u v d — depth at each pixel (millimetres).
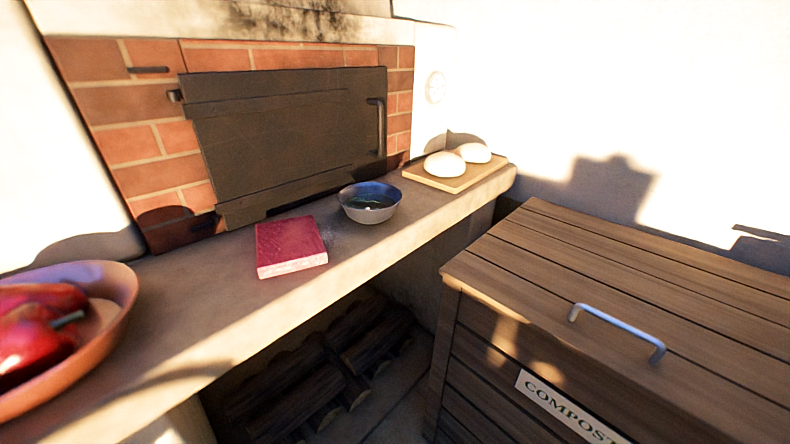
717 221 733
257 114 576
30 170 409
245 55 537
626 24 725
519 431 683
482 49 989
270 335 471
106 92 428
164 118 486
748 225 699
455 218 807
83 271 446
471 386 752
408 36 812
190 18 472
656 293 596
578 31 794
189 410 697
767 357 474
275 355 1226
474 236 1065
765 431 380
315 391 1042
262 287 484
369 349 1197
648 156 782
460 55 1050
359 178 839
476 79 1039
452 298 677
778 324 535
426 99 962
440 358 798
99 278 447
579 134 876
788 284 625
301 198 721
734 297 591
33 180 414
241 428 1037
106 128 441
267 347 1319
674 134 733
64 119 414
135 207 501
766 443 368
